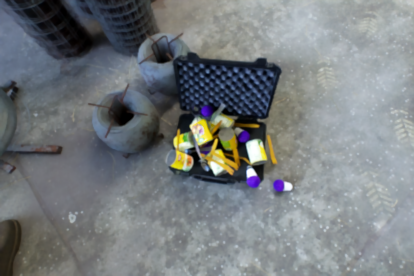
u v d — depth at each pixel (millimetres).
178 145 1112
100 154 1320
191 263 1091
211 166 1137
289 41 1563
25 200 1243
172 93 1377
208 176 1191
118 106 1191
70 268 1112
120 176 1265
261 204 1174
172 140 1331
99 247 1137
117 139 1096
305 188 1195
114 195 1227
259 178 1058
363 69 1449
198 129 1057
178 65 1030
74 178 1274
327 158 1249
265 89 1061
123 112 1233
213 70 1037
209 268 1080
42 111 1444
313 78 1444
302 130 1317
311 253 1085
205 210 1176
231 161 1089
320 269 1061
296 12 1655
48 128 1398
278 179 1175
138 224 1167
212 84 1074
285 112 1365
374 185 1187
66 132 1383
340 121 1326
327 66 1472
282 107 1379
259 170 1118
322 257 1078
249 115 1204
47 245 1155
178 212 1178
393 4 1625
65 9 1452
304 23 1614
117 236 1151
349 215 1139
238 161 1122
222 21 1662
